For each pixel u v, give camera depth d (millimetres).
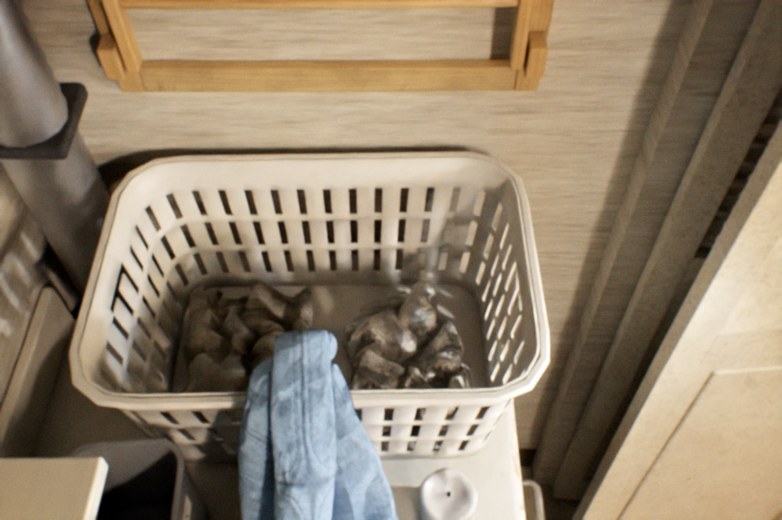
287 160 1072
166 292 1163
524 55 916
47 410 1140
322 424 816
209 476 1074
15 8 855
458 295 1240
